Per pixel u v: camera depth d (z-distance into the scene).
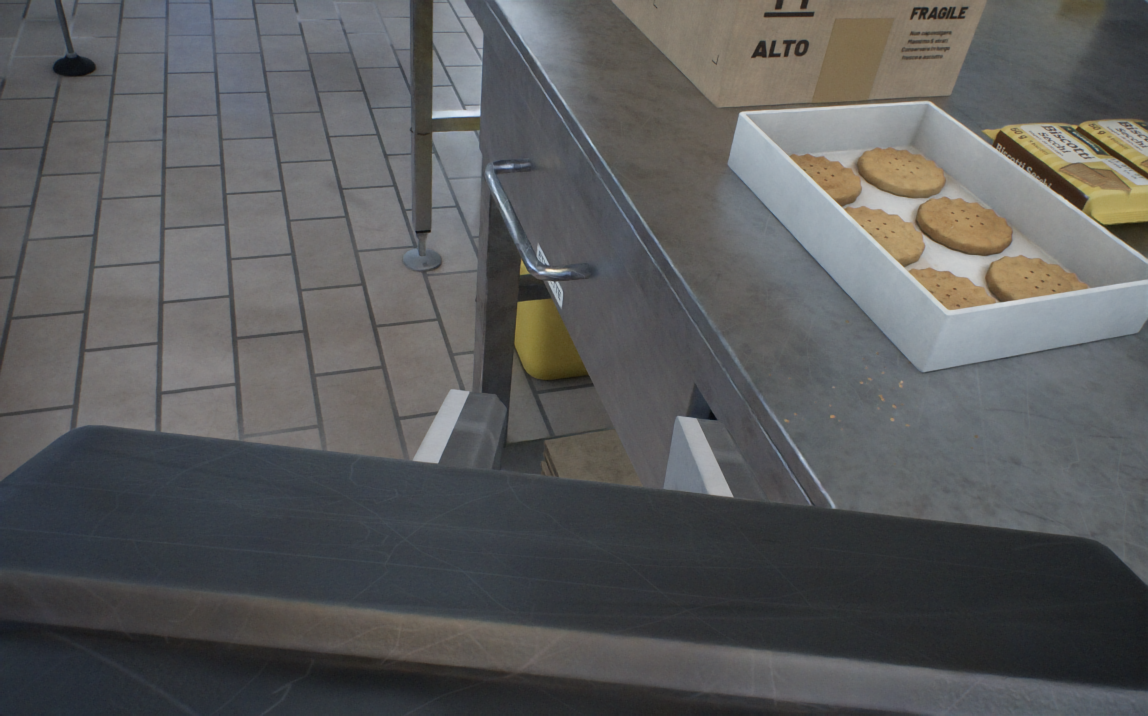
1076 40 0.830
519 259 1.027
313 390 1.599
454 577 0.063
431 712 0.054
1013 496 0.371
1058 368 0.442
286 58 2.615
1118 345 0.463
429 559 0.065
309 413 1.555
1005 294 0.469
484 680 0.057
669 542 0.071
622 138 0.574
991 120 0.665
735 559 0.070
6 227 1.853
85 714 0.050
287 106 2.393
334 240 1.954
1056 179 0.560
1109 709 0.060
